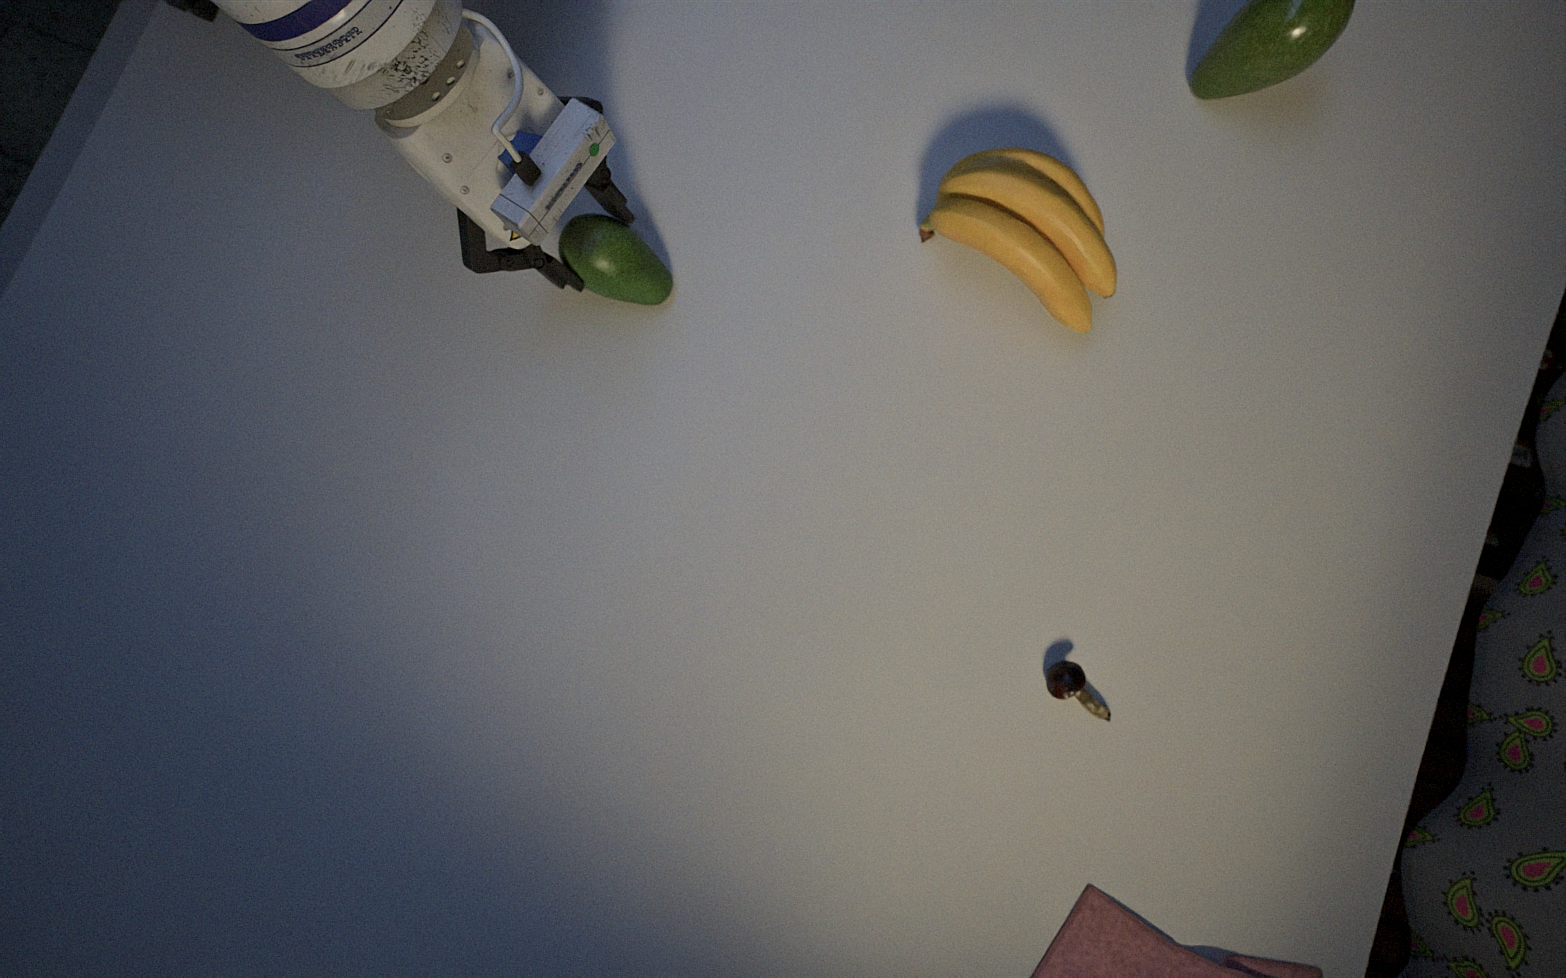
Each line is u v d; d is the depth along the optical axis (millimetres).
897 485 582
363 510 570
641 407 584
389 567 566
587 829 550
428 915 541
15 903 537
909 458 585
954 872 553
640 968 541
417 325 586
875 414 587
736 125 610
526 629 564
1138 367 597
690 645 566
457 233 595
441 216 596
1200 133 619
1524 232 616
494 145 415
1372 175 618
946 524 580
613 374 586
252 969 535
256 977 535
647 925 544
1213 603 579
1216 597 579
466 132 399
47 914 536
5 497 565
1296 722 571
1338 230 613
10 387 573
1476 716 567
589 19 616
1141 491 586
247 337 582
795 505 579
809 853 552
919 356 593
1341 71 627
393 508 571
